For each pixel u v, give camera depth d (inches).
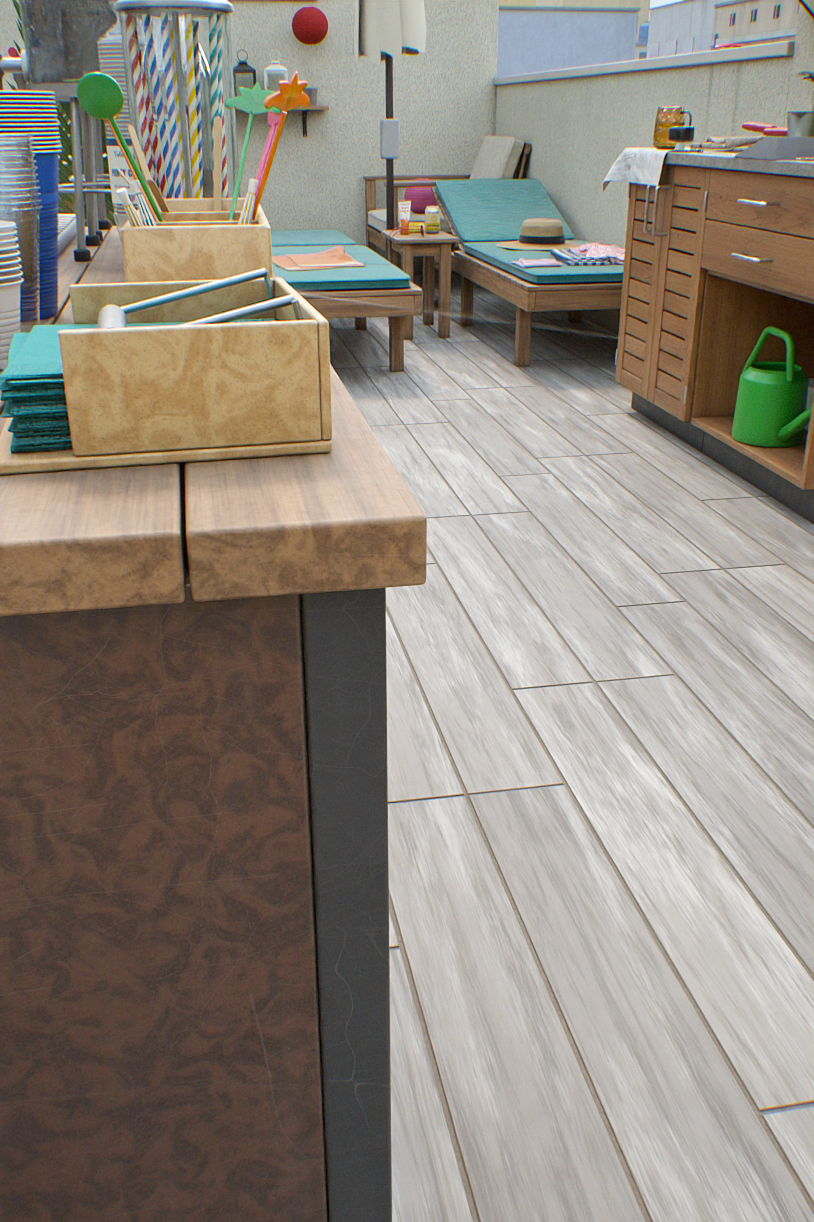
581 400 150.64
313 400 19.68
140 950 20.23
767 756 66.76
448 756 67.01
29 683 17.72
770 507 109.47
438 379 162.95
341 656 18.38
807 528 103.61
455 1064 45.12
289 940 20.76
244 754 18.97
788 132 109.92
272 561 16.85
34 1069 20.89
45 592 16.39
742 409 113.72
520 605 87.49
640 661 78.46
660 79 170.22
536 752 67.26
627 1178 40.28
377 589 18.00
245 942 20.59
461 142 260.59
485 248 188.81
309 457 19.95
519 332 169.00
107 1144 21.98
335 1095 22.36
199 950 20.47
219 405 19.33
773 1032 46.66
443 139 259.59
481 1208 39.17
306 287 153.68
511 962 50.56
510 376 164.69
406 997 48.57
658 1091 43.85
